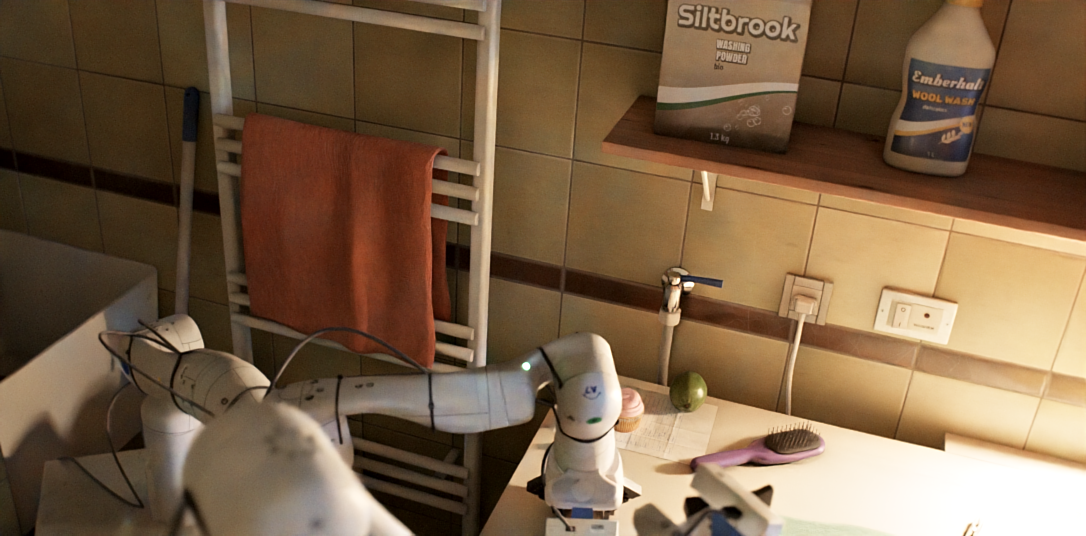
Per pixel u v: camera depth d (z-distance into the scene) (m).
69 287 2.173
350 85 1.766
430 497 1.979
